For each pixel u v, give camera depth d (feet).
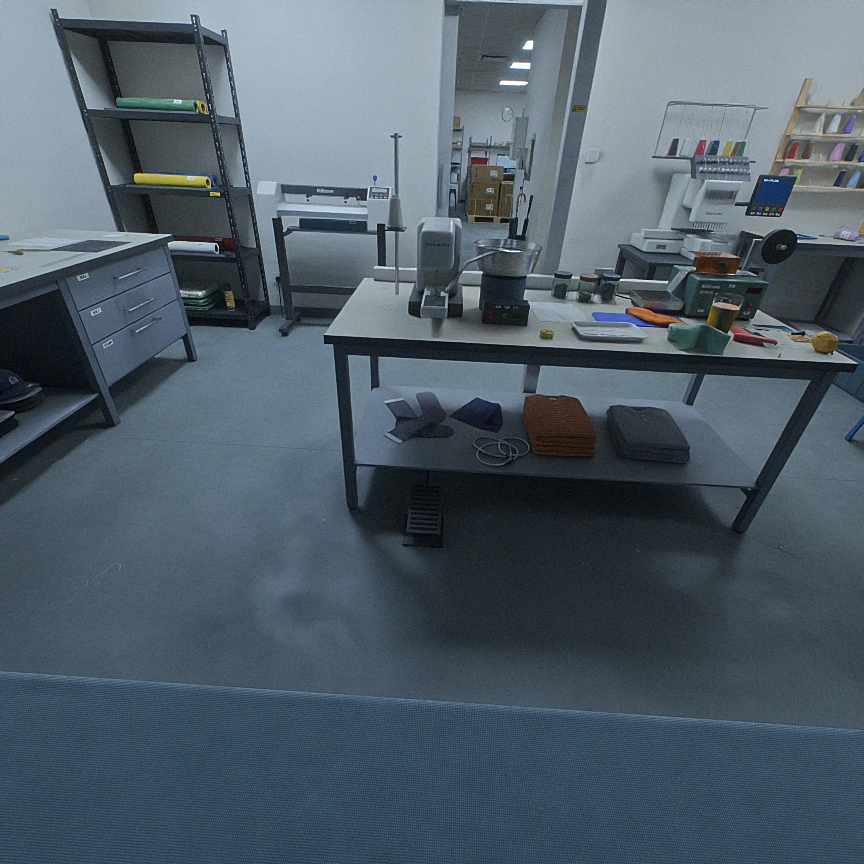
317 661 4.332
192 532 5.679
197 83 10.100
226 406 8.377
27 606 4.709
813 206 10.845
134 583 5.001
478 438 6.330
